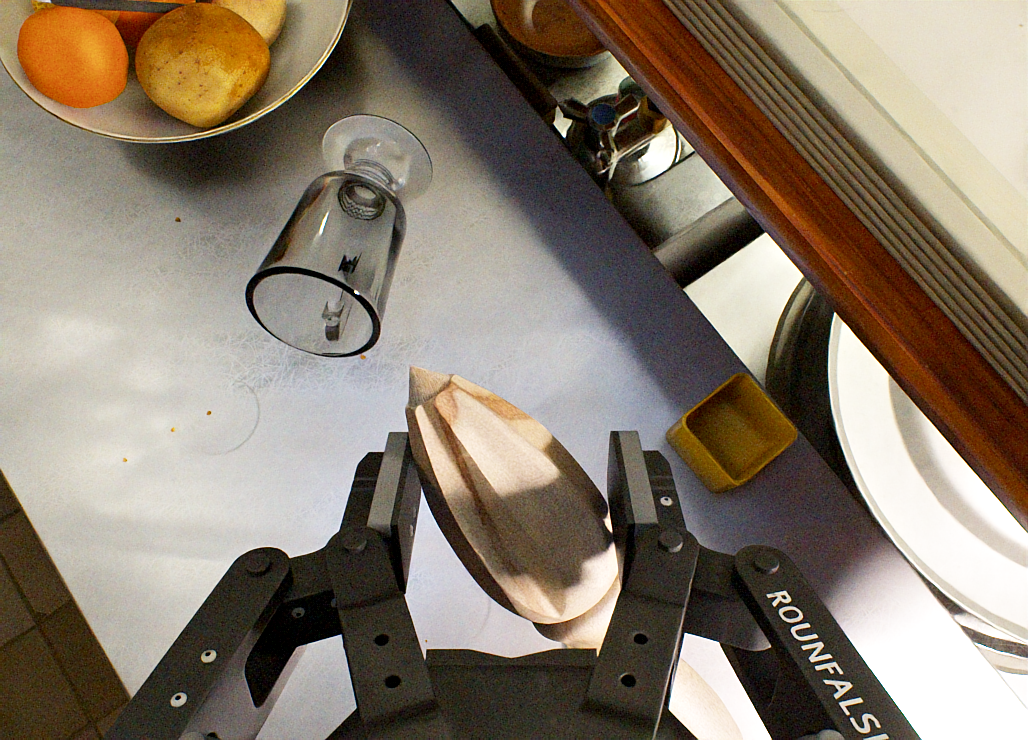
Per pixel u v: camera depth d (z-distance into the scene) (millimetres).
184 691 134
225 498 489
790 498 497
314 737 455
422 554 483
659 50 370
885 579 486
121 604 471
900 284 342
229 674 139
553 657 142
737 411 507
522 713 131
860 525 494
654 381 515
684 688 217
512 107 565
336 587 153
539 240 539
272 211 540
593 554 192
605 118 588
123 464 493
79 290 522
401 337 519
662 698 126
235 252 531
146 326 516
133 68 552
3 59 486
